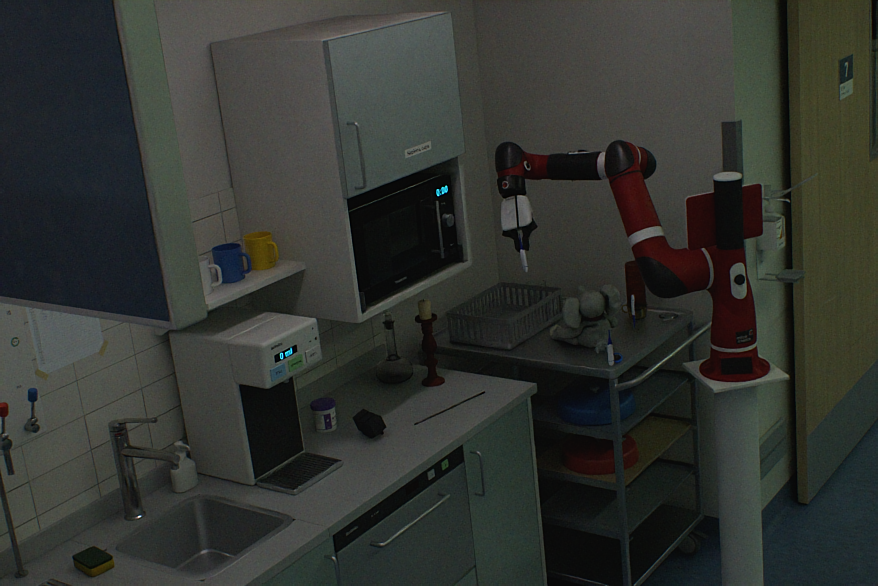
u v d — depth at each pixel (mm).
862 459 5248
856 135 4974
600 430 4087
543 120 4596
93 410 3348
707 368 3831
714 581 4466
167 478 3573
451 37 3776
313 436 3794
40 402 2947
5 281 514
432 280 3845
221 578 3031
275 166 3568
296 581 3184
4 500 3079
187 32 3501
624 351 4126
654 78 4293
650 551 4405
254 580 3017
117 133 447
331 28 3620
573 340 4208
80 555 3149
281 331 3384
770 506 4781
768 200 4375
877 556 4515
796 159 4504
